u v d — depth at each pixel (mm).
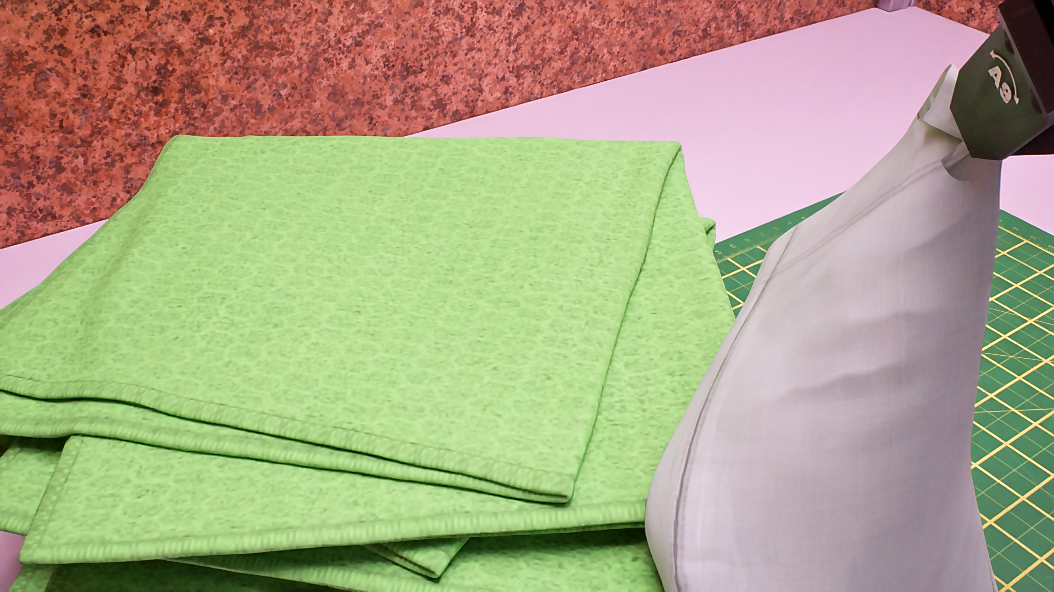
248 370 374
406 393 360
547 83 786
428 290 410
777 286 316
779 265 328
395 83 702
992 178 252
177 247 439
